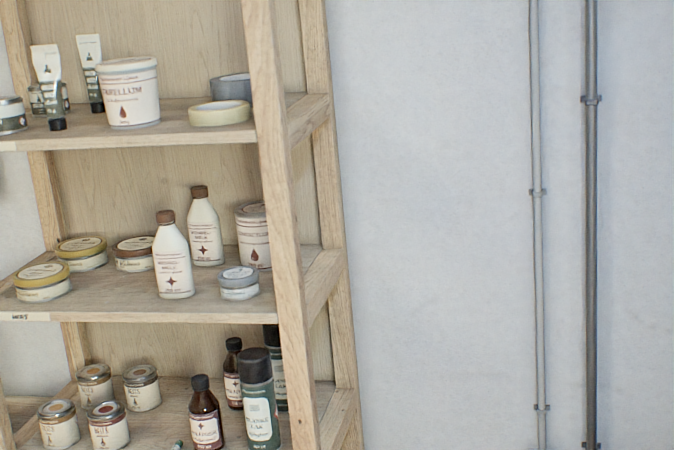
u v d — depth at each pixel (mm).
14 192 2010
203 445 1718
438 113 1745
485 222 1793
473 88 1715
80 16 1837
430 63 1718
